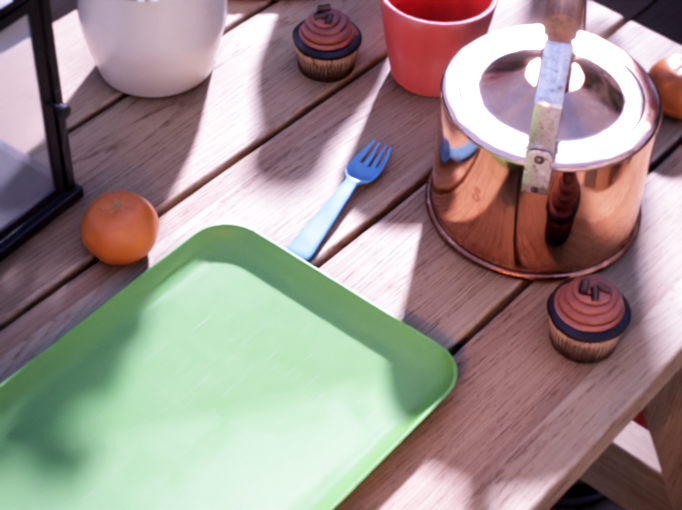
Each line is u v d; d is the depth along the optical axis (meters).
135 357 1.096
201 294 1.144
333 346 1.110
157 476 1.018
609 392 1.091
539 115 1.032
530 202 1.113
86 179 1.242
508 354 1.115
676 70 1.292
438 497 1.019
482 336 1.128
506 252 1.159
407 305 1.149
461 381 1.095
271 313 1.132
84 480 1.013
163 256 1.149
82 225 1.153
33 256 1.175
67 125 1.292
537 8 1.439
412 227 1.212
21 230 1.179
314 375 1.089
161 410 1.060
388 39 1.309
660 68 1.301
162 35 1.250
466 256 1.182
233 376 1.086
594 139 1.106
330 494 1.009
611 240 1.167
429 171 1.264
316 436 1.048
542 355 1.116
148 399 1.067
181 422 1.053
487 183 1.120
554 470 1.038
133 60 1.269
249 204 1.226
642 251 1.200
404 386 1.084
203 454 1.033
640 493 1.479
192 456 1.032
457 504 1.015
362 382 1.085
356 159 1.257
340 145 1.282
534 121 1.037
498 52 1.180
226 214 1.216
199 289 1.148
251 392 1.075
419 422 1.039
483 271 1.178
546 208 1.115
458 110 1.125
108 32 1.254
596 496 1.887
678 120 1.322
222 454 1.034
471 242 1.174
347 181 1.231
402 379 1.088
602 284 1.085
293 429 1.052
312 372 1.091
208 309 1.133
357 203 1.230
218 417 1.058
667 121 1.321
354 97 1.330
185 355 1.099
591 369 1.107
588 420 1.071
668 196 1.248
